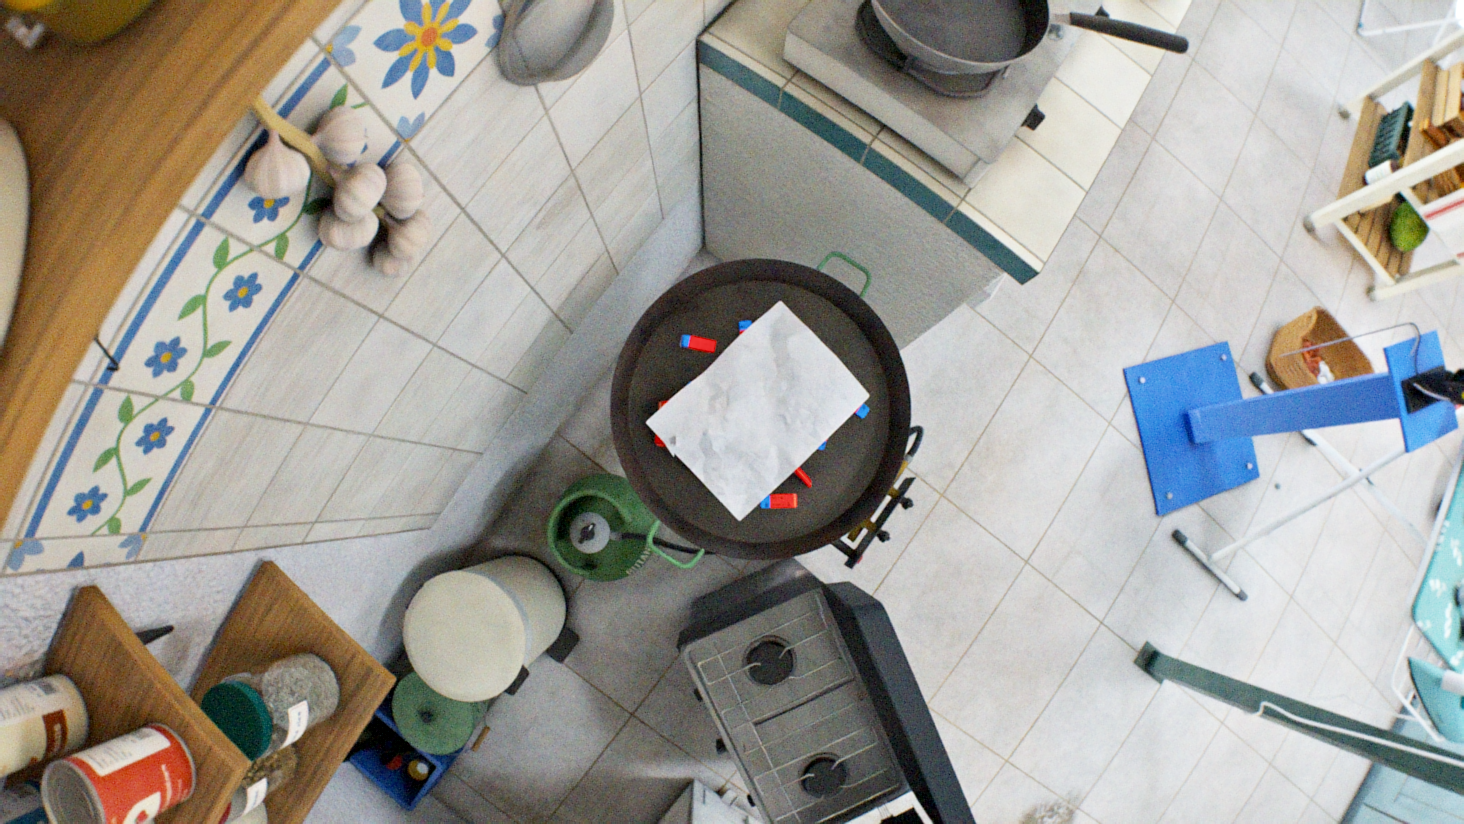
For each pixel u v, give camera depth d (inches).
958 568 68.07
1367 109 67.07
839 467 40.42
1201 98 73.28
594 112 31.39
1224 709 66.48
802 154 39.76
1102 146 34.39
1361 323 70.77
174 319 16.34
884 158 34.32
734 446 39.71
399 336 29.37
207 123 6.97
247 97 7.29
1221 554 65.29
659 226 54.35
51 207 6.53
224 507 23.97
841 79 32.39
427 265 27.74
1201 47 74.09
